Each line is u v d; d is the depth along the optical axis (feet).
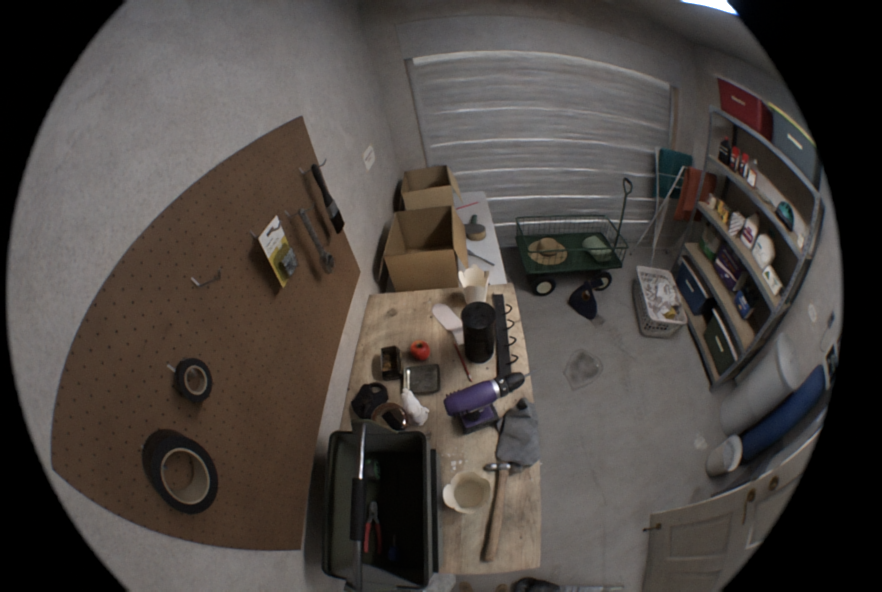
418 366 3.026
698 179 3.757
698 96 2.979
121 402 0.518
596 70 4.281
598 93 4.756
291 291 2.067
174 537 0.430
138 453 0.511
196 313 1.109
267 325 1.735
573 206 7.332
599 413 4.608
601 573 2.089
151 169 0.761
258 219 1.669
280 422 1.687
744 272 2.963
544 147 6.235
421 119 5.917
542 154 6.396
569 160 6.359
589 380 5.184
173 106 0.763
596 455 4.019
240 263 1.495
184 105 0.848
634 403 4.465
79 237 0.356
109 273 0.576
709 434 3.031
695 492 2.288
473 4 3.286
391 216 5.619
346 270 3.158
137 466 0.468
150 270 0.801
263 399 1.565
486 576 2.822
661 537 1.830
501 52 4.534
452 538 1.732
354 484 1.439
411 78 5.115
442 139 6.423
